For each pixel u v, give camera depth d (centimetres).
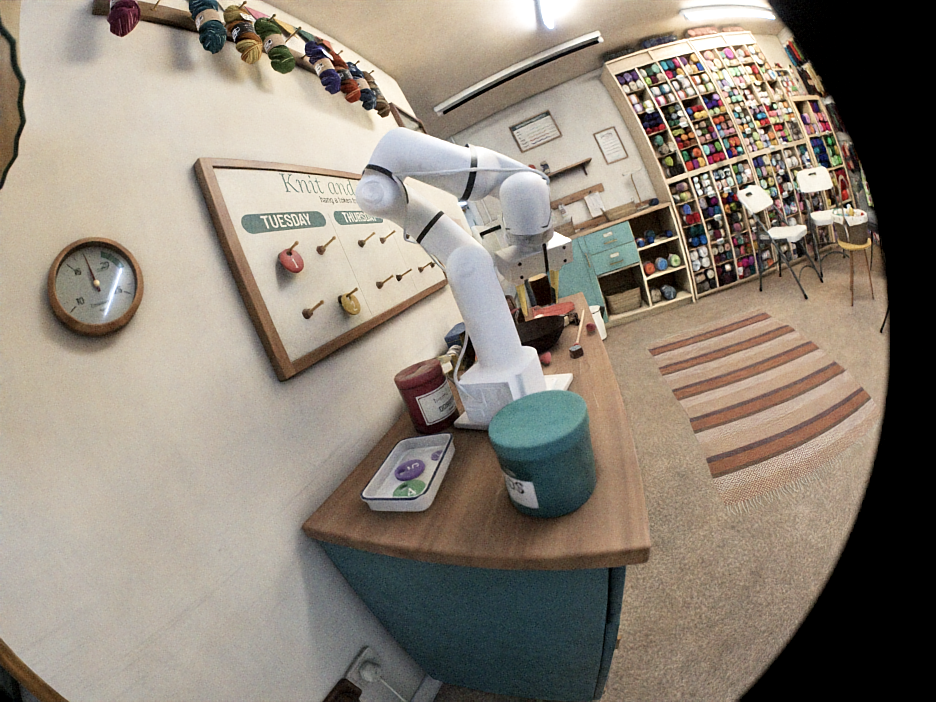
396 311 81.9
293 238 59.9
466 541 29.4
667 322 190.4
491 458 42.1
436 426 56.4
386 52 135.3
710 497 63.0
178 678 21.2
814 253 91.0
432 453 49.9
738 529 44.7
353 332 66.2
